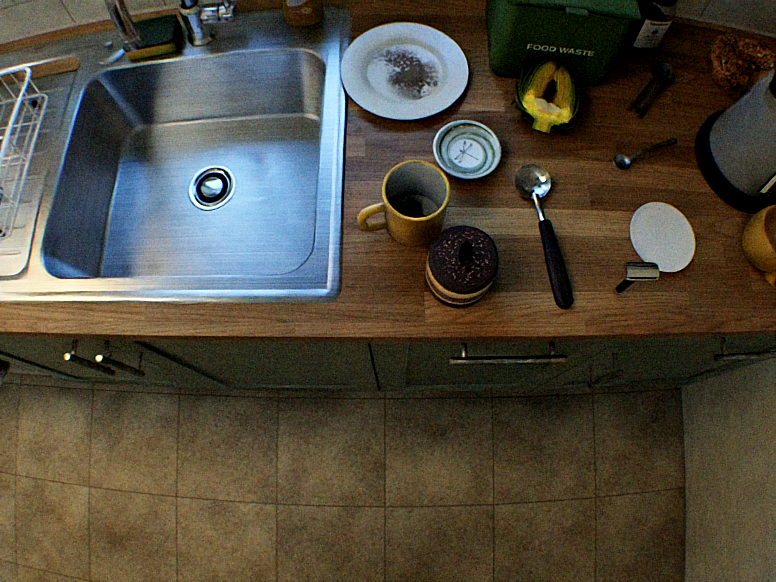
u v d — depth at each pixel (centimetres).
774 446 108.7
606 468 154.1
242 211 96.2
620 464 154.3
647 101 82.8
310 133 100.3
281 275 74.8
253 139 100.2
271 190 97.2
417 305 73.8
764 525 108.1
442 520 151.0
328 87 83.0
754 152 67.9
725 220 77.0
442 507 152.1
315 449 156.8
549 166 79.3
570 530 149.4
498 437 157.3
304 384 139.9
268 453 156.5
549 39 73.4
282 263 93.5
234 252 94.1
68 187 83.0
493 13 78.2
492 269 67.1
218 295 73.9
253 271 93.2
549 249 74.1
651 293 74.0
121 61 85.9
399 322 73.2
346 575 146.8
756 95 64.4
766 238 67.7
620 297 73.8
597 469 154.1
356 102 80.6
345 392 161.2
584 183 78.5
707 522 135.7
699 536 139.0
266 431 158.2
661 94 83.3
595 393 160.2
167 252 94.3
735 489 123.6
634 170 79.2
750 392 121.2
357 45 84.0
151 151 100.0
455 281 66.7
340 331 72.9
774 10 81.8
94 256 91.9
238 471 155.0
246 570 147.0
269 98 97.0
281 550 148.8
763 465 112.3
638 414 158.2
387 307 73.7
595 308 73.5
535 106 77.8
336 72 83.8
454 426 158.3
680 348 94.8
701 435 145.0
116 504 151.6
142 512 151.2
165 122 101.4
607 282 74.4
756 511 112.5
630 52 85.7
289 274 74.8
